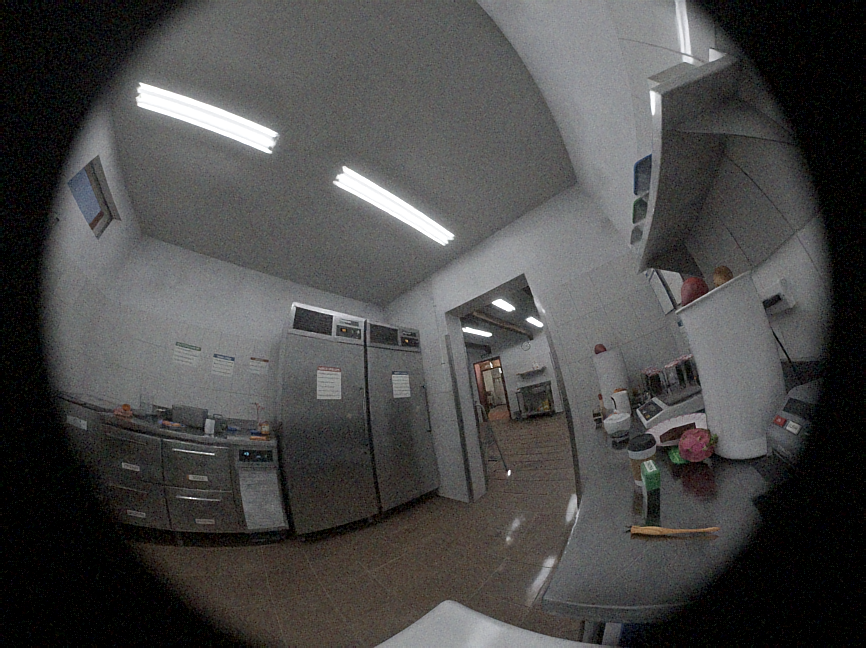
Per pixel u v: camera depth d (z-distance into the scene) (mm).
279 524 681
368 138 1050
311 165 1116
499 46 565
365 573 523
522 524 906
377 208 1605
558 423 3597
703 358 184
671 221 334
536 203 1714
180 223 997
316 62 530
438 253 2276
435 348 2271
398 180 1395
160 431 411
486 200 1665
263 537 548
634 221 513
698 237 340
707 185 195
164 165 522
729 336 130
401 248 2117
